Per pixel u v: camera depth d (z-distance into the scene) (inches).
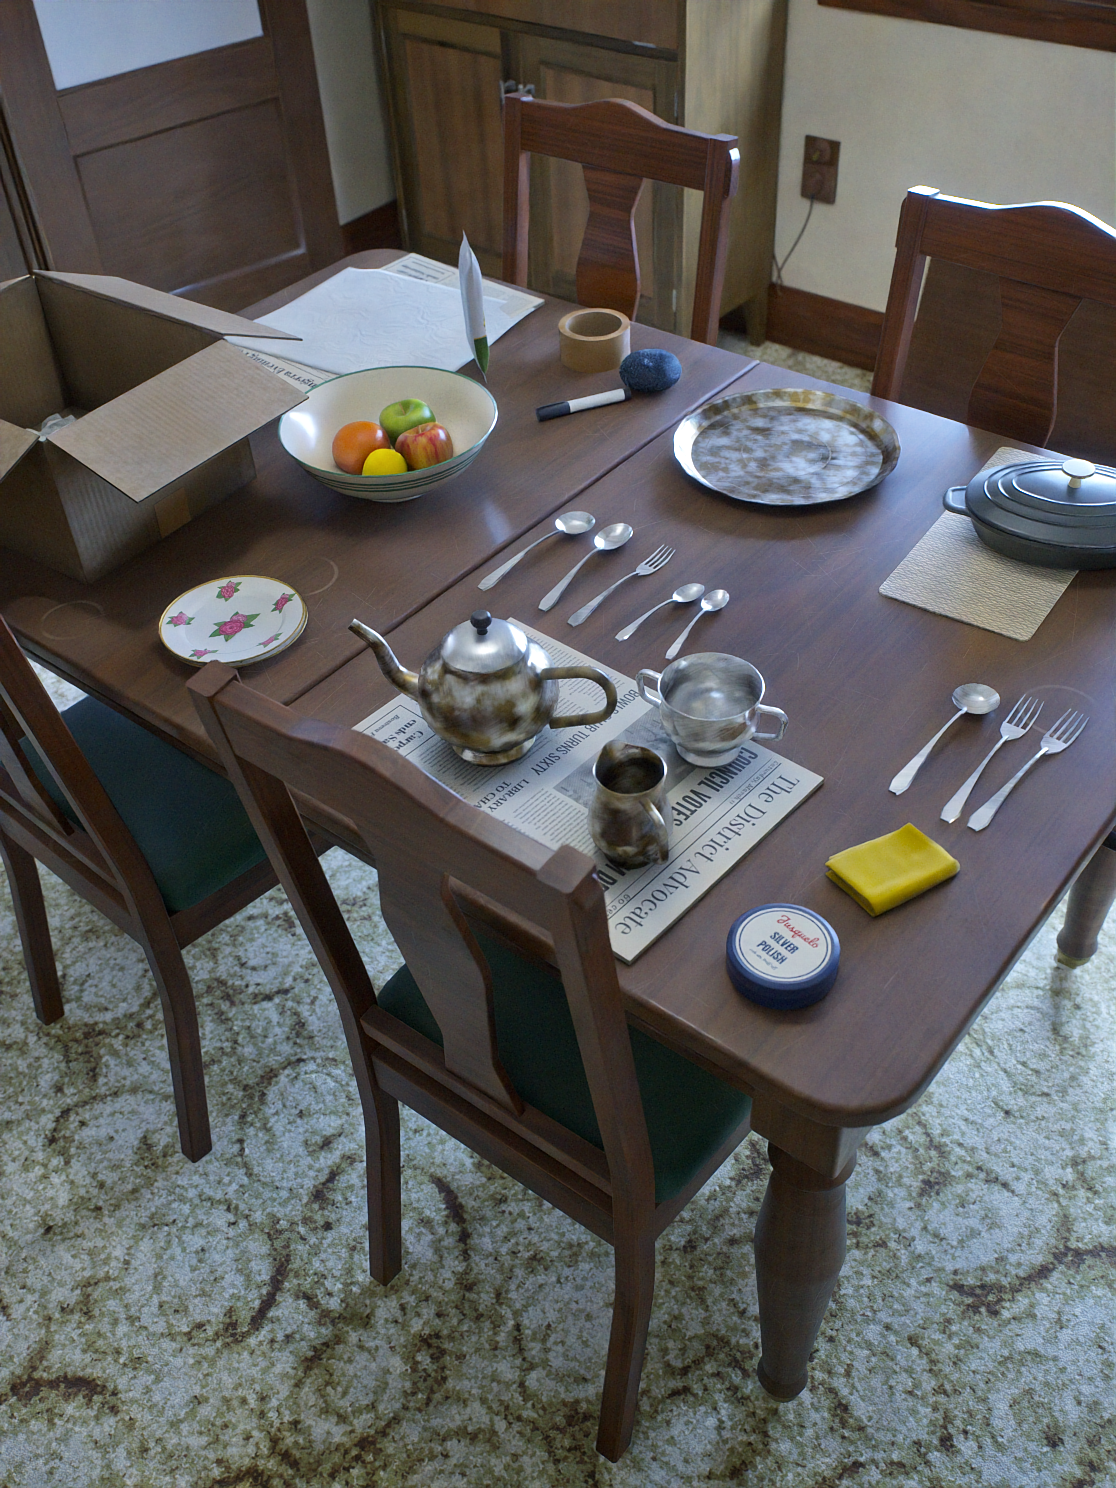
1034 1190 73.92
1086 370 121.12
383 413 71.07
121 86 123.18
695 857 51.19
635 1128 49.39
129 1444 66.68
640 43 116.37
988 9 112.82
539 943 49.18
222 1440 66.61
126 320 70.92
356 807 43.50
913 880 49.33
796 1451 64.98
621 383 77.62
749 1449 65.15
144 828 69.83
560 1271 71.93
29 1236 74.82
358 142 153.45
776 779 53.94
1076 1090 78.18
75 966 88.19
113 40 121.48
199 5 124.55
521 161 86.18
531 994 61.08
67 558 65.48
